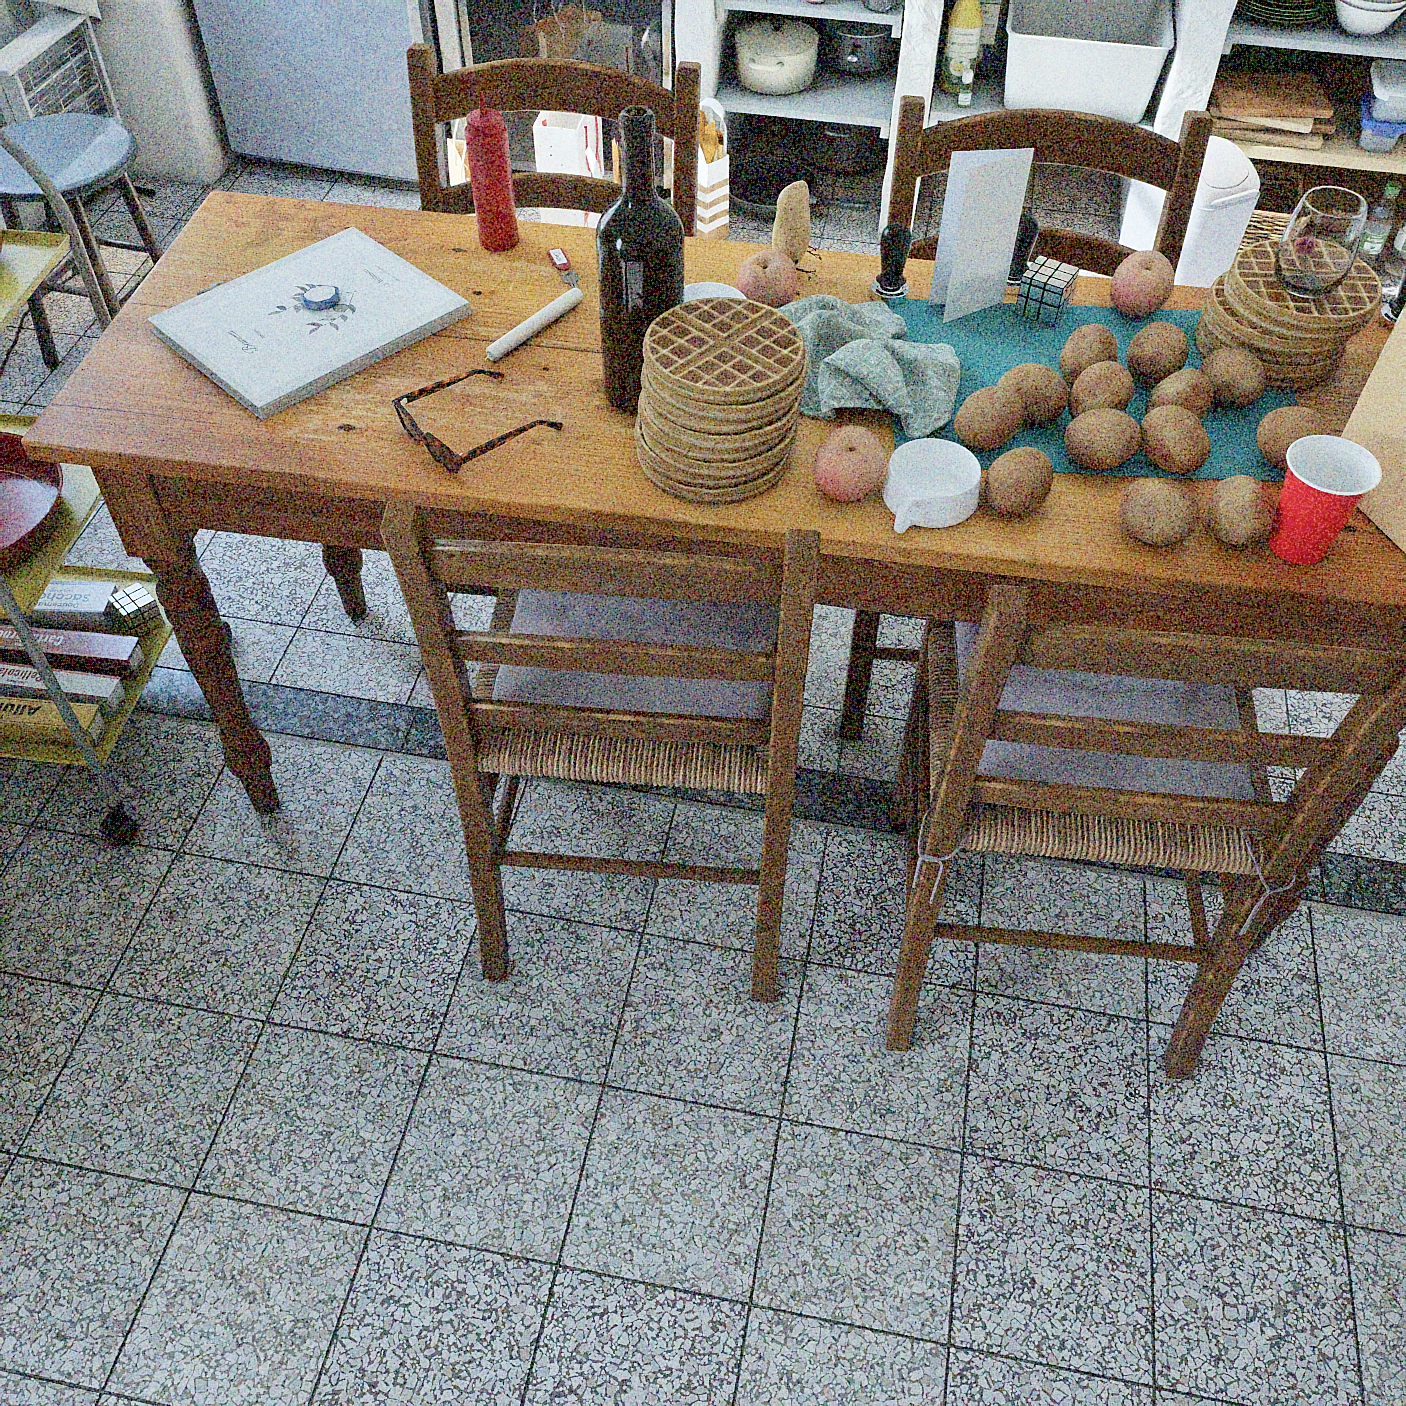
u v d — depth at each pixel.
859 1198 1.821
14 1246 1.767
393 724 2.340
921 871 1.696
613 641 1.481
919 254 2.058
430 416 1.639
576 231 1.910
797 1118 1.892
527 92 2.042
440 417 1.638
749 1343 1.701
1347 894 2.141
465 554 1.368
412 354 1.719
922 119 1.921
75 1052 1.942
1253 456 1.606
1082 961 2.058
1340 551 1.505
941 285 1.780
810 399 1.662
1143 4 3.176
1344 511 1.422
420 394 1.623
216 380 1.676
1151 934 2.090
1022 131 1.948
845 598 1.626
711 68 3.138
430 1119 1.885
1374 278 1.654
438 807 2.228
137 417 1.631
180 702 2.366
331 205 1.947
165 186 3.477
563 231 1.910
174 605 1.827
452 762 1.707
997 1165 1.853
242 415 1.636
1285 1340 1.712
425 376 1.690
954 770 1.527
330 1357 1.685
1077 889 2.141
